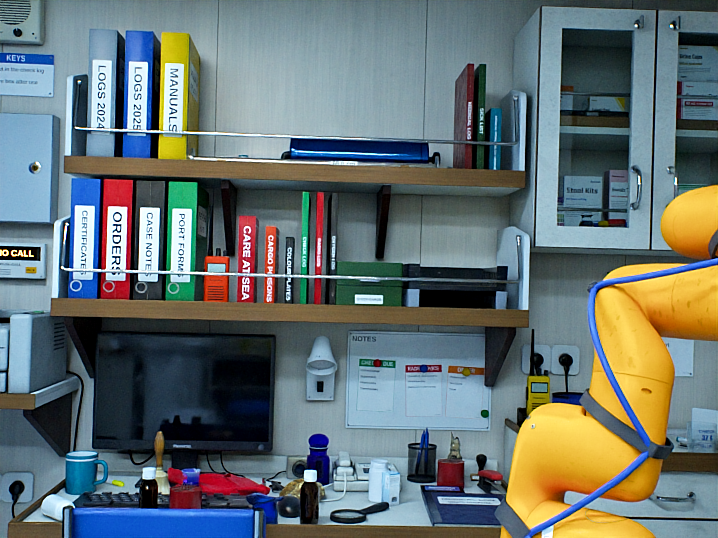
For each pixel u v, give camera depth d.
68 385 2.502
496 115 2.449
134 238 2.342
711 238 1.047
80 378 2.594
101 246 2.328
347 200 2.662
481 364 2.668
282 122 2.655
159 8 2.643
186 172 2.361
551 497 1.035
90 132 2.369
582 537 0.949
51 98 2.626
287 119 2.656
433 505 2.224
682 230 1.077
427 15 2.678
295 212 2.654
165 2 2.644
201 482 2.382
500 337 2.453
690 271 1.011
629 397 0.961
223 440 2.478
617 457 0.951
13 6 2.576
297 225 2.654
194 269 2.308
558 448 0.994
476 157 2.427
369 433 2.657
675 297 1.006
